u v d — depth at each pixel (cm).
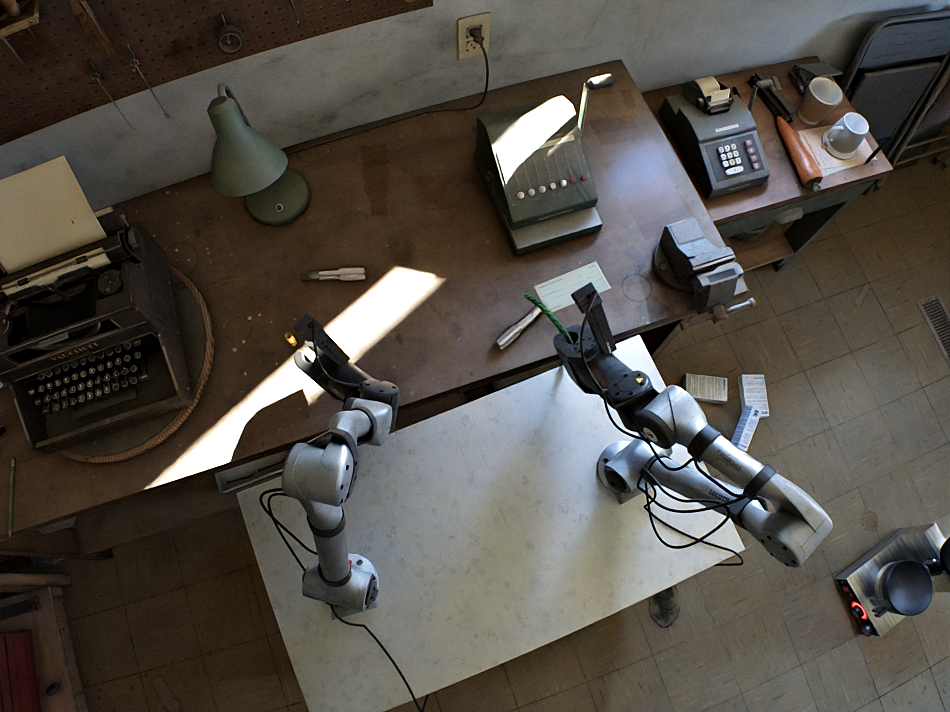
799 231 209.3
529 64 146.2
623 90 150.7
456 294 132.9
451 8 122.5
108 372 115.2
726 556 113.4
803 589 195.1
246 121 119.2
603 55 151.1
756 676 186.7
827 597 194.2
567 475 118.1
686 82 157.4
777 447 210.1
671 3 139.9
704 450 80.0
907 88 187.2
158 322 113.4
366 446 119.4
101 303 104.5
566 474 118.1
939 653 187.3
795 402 215.2
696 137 153.4
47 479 119.5
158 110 119.9
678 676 187.0
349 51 124.4
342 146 144.6
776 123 167.0
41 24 89.2
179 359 119.1
